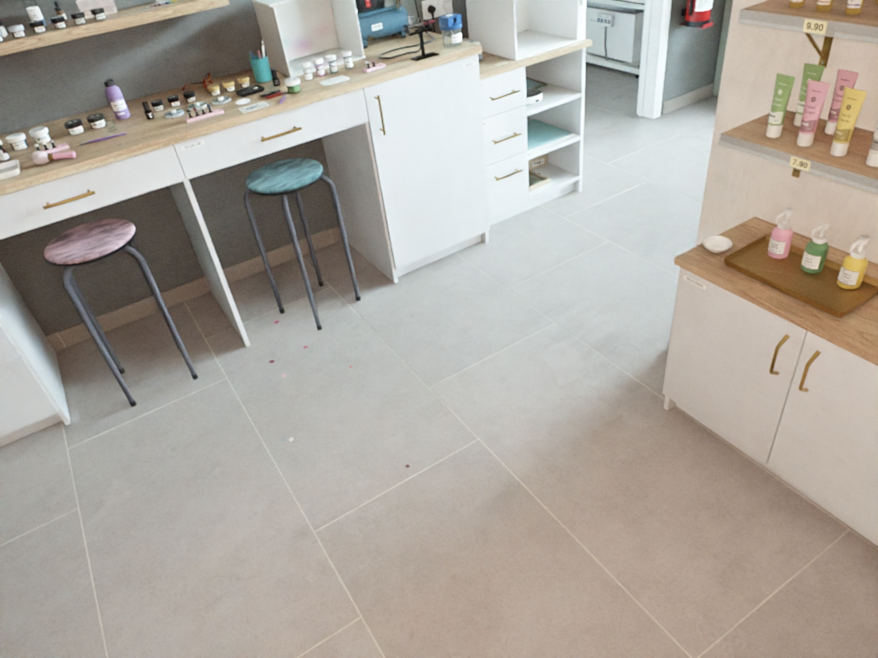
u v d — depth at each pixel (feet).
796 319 5.146
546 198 11.485
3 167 6.864
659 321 8.480
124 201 9.083
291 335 9.171
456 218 9.915
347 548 6.258
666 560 5.779
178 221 9.622
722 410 6.357
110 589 6.195
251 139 7.658
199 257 9.627
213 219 9.894
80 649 5.740
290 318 9.514
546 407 7.465
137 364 9.038
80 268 9.192
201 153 7.426
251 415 7.930
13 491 7.368
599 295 9.092
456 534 6.243
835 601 5.319
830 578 5.477
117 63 8.252
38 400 7.771
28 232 8.621
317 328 9.173
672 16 12.986
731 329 5.828
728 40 5.956
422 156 9.053
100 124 7.639
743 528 5.944
